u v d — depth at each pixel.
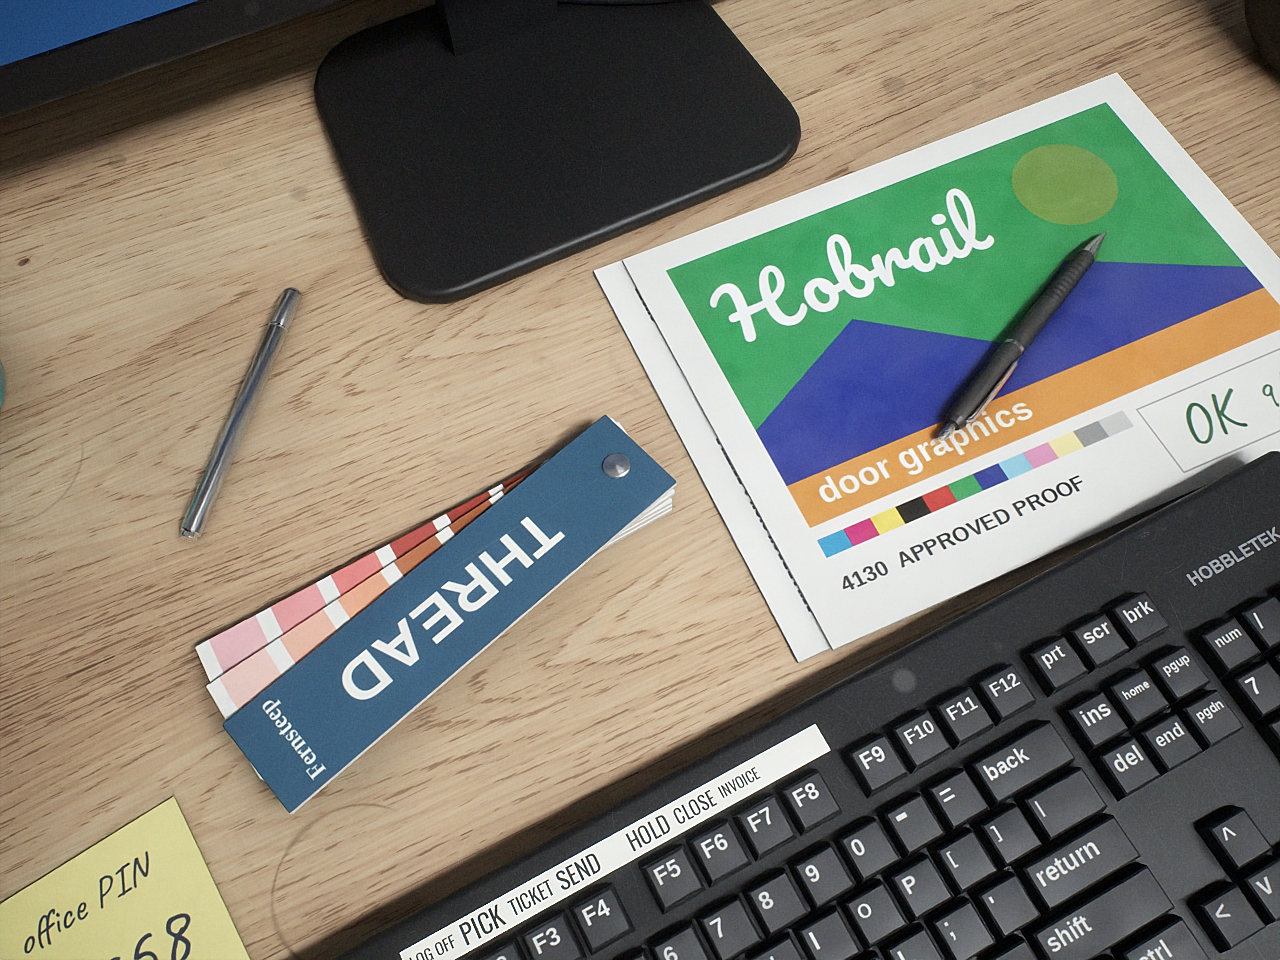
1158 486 0.494
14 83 0.430
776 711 0.460
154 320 0.555
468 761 0.455
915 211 0.564
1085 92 0.595
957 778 0.419
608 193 0.567
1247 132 0.584
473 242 0.556
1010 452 0.503
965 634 0.448
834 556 0.484
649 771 0.451
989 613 0.451
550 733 0.459
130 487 0.515
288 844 0.443
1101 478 0.496
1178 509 0.468
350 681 0.451
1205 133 0.585
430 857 0.439
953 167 0.576
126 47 0.438
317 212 0.582
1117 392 0.515
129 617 0.487
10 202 0.591
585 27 0.618
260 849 0.442
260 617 0.473
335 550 0.498
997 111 0.596
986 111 0.597
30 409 0.535
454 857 0.439
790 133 0.580
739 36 0.627
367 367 0.539
